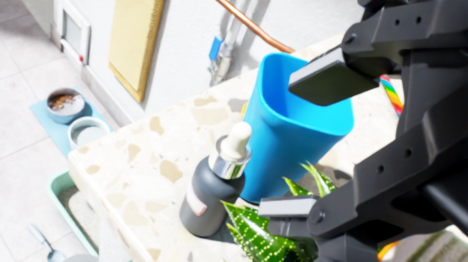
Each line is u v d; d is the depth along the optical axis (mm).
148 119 327
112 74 1289
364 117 419
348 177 354
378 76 149
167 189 290
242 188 240
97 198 271
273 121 230
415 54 108
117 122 1368
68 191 1103
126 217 265
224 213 250
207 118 348
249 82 397
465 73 89
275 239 196
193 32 931
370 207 100
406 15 108
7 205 1054
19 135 1216
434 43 97
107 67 1297
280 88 287
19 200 1077
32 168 1159
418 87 102
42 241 1001
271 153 252
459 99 78
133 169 292
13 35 1496
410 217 104
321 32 694
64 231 1068
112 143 300
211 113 353
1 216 1026
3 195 1068
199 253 264
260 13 772
